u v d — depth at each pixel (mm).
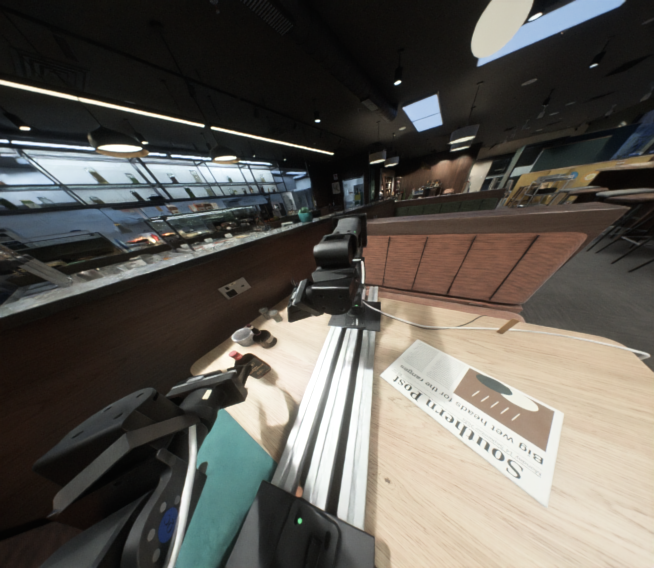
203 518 344
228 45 1492
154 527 109
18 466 345
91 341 381
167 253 1876
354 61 1729
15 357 310
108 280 395
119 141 1180
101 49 1251
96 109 1995
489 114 4268
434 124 4227
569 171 3799
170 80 1758
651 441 267
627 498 226
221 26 1334
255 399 416
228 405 263
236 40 1460
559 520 219
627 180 2652
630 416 295
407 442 307
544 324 1174
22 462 348
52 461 120
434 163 8889
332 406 349
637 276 1483
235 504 361
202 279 540
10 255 1048
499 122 5090
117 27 1233
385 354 478
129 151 1389
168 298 479
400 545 219
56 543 350
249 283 695
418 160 9096
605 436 279
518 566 197
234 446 448
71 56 1166
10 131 2104
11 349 305
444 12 1505
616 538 203
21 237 2920
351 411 363
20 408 329
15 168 2551
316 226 972
